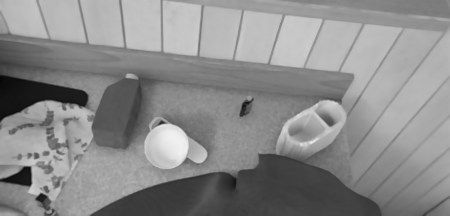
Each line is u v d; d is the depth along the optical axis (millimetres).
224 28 912
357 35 917
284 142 909
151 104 998
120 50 968
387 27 889
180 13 883
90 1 870
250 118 1007
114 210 841
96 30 936
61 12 899
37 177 858
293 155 919
